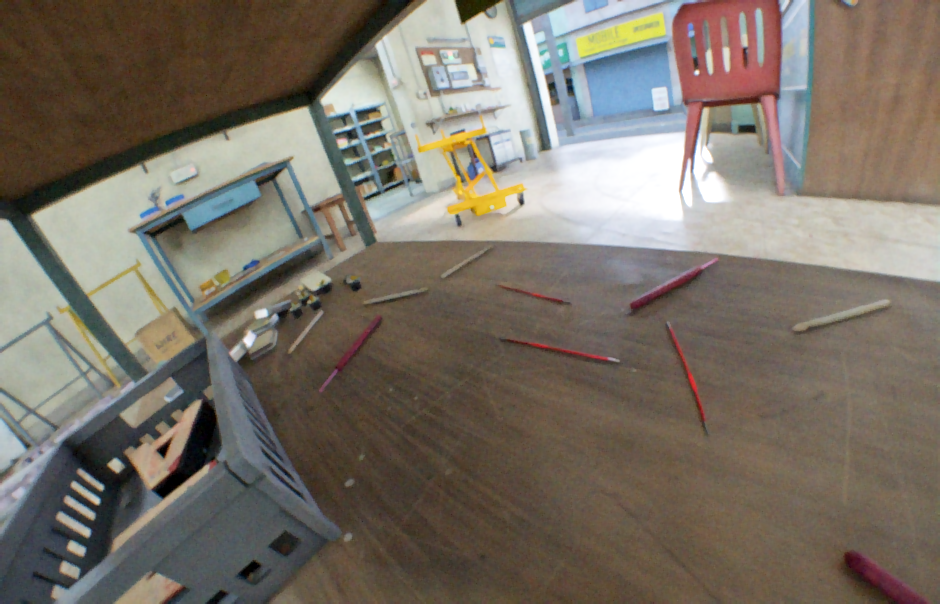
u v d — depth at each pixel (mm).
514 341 376
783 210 887
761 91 903
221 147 1823
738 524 144
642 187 1535
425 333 454
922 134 545
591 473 212
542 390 299
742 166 1488
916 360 159
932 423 122
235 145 1892
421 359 402
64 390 1289
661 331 313
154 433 358
